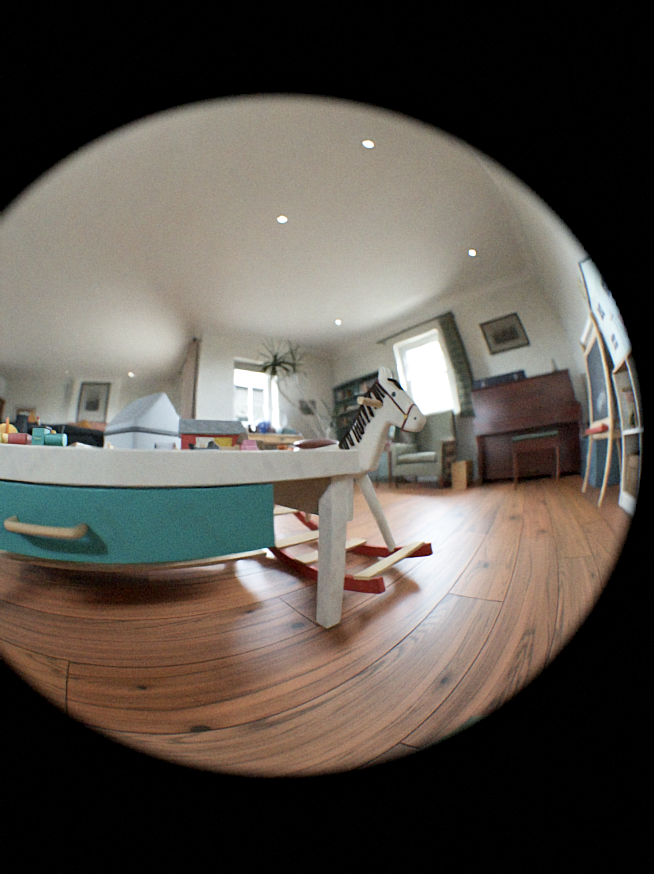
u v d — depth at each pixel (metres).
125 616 0.372
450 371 2.743
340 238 1.757
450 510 1.283
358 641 0.334
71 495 0.209
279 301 3.036
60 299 1.860
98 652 0.196
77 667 0.116
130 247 1.532
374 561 0.775
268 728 0.101
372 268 2.195
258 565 0.830
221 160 0.693
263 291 2.784
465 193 0.561
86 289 1.927
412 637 0.296
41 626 0.165
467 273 1.774
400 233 1.502
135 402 1.208
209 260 2.068
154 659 0.244
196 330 3.647
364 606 0.480
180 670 0.231
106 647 0.225
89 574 0.530
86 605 0.351
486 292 1.912
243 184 1.028
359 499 2.225
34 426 0.278
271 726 0.106
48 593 0.311
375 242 1.734
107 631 0.283
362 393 4.001
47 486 0.192
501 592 0.302
